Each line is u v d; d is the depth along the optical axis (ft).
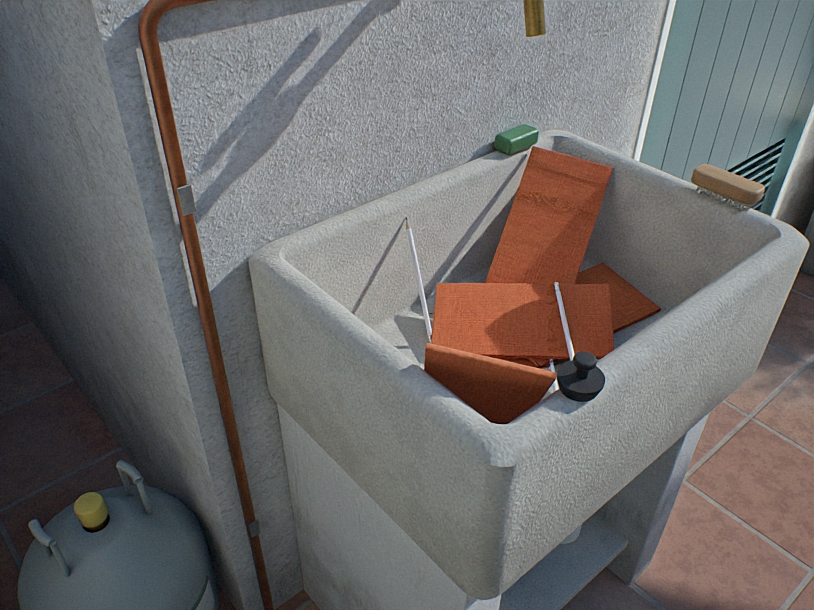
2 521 4.929
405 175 3.341
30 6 2.601
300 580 4.486
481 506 2.222
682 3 4.201
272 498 3.874
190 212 2.574
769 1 4.905
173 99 2.413
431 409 2.238
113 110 2.353
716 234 3.283
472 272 3.849
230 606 4.465
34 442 5.487
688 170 5.349
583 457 2.431
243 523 3.811
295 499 3.901
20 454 5.393
